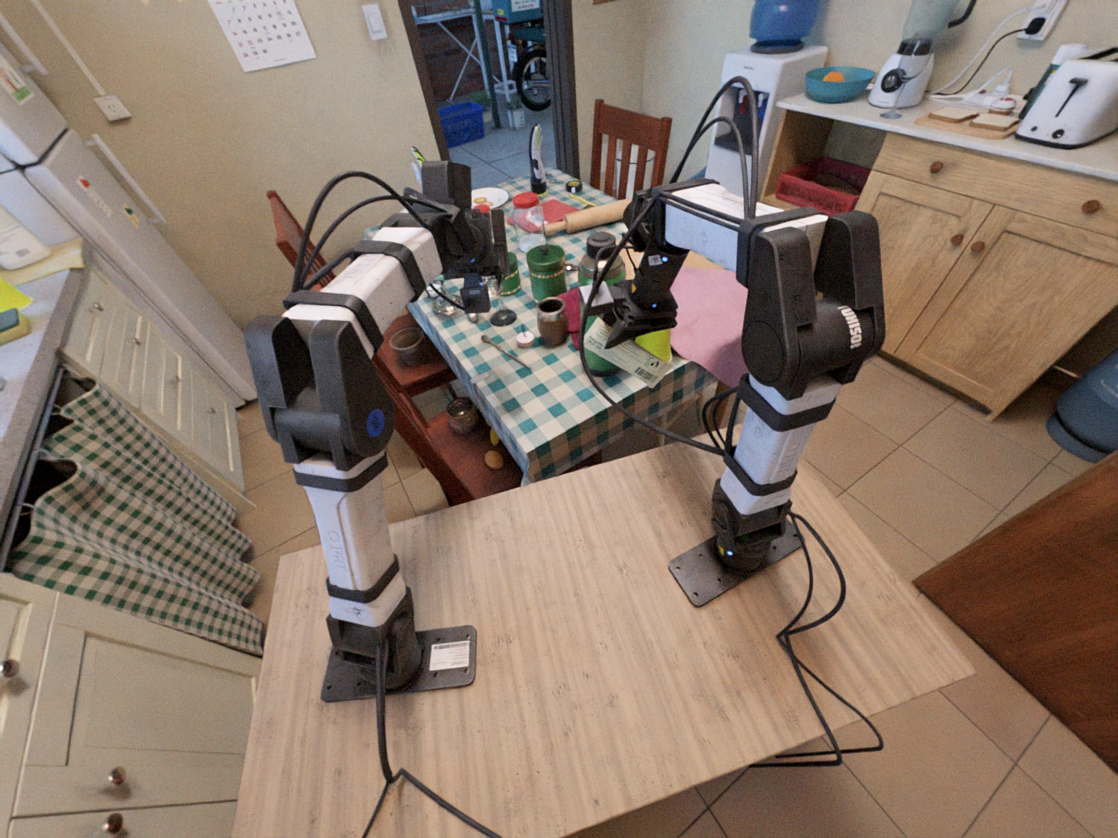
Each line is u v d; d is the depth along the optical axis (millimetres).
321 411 350
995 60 1440
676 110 2626
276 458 1808
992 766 991
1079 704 973
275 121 1911
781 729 482
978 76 1490
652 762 473
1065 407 1473
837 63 1821
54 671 670
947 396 1713
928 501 1430
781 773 1016
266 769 498
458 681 533
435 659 551
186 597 1041
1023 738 1018
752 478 468
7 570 757
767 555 602
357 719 523
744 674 519
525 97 4671
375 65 1980
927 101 1554
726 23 2135
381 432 391
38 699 630
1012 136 1284
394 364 1457
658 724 494
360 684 547
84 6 1464
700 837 957
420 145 2282
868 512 1423
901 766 1005
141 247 1604
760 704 498
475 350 1002
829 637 537
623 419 904
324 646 583
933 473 1496
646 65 2662
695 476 708
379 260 417
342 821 462
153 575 975
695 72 2402
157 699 817
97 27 1505
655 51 2560
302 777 490
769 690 506
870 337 337
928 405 1692
